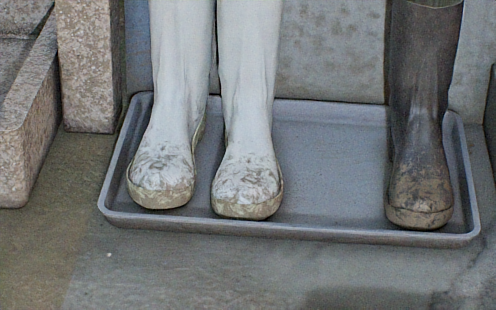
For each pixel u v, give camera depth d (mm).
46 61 1740
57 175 1730
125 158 1758
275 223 1575
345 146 1809
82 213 1645
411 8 1578
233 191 1602
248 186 1604
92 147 1801
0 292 1485
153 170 1635
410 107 1659
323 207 1662
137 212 1644
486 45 1796
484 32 1783
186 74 1700
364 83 1861
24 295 1481
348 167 1756
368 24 1797
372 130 1854
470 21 1775
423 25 1586
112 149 1797
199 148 1797
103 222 1627
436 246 1576
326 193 1694
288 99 1876
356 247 1586
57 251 1566
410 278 1527
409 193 1604
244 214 1598
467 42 1797
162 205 1630
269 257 1563
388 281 1521
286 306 1473
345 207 1663
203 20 1664
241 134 1676
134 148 1794
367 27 1800
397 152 1669
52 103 1775
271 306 1473
